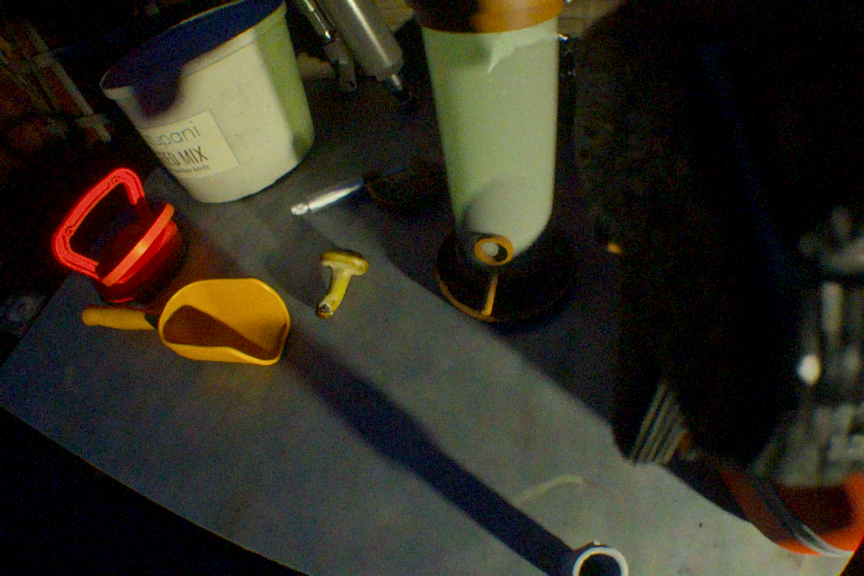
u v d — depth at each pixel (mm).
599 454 232
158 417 302
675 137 53
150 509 1078
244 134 398
